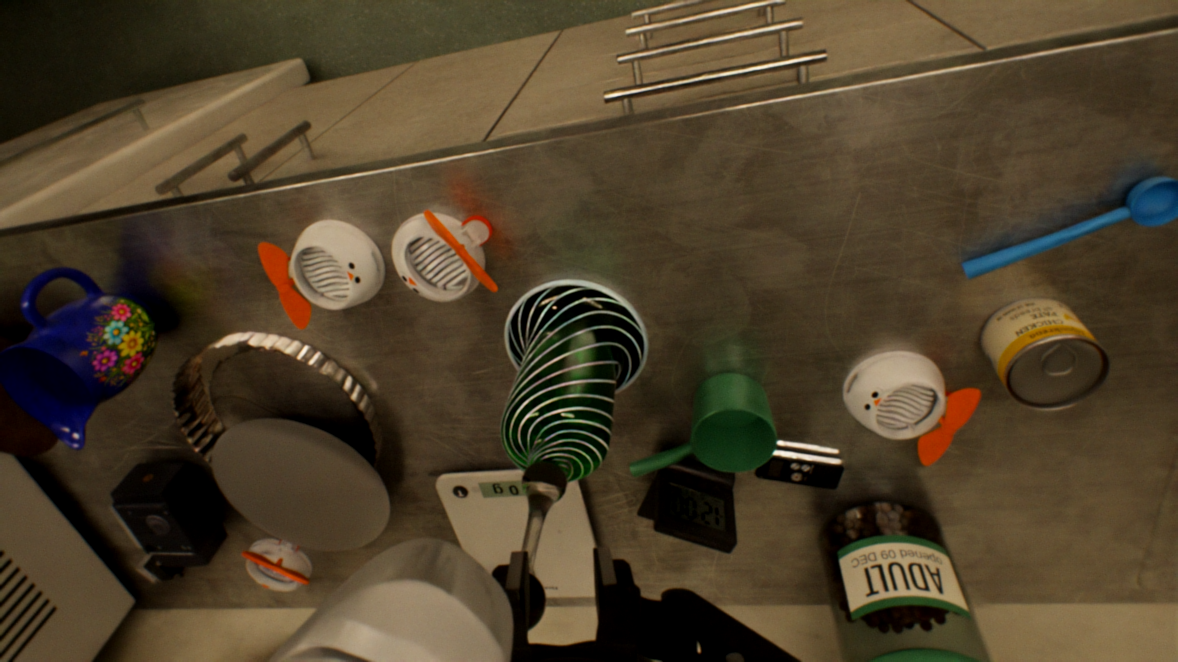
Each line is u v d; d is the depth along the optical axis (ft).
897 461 2.284
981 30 2.257
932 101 1.675
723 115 1.766
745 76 2.024
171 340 2.479
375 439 2.467
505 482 2.529
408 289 2.205
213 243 2.221
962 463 2.249
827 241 1.907
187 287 2.336
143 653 3.289
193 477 2.814
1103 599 2.482
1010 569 2.471
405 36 4.756
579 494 2.509
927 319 1.990
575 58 3.324
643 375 2.249
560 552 2.698
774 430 2.045
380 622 0.277
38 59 5.258
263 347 2.425
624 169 1.883
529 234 2.034
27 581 2.906
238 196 2.113
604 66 3.042
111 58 5.165
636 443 2.413
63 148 3.705
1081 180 1.722
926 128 1.710
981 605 2.589
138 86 5.255
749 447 2.206
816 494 2.416
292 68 4.654
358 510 2.683
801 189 1.840
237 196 2.113
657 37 3.307
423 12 4.652
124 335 2.218
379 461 2.659
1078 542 2.356
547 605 2.994
